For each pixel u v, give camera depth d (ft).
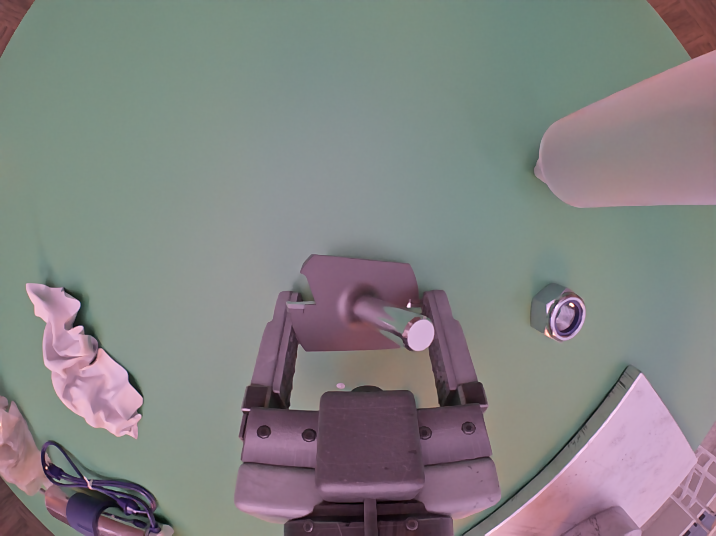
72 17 0.419
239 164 0.504
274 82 0.486
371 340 0.475
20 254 0.509
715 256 0.550
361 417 0.231
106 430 0.577
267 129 0.498
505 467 0.601
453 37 0.479
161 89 0.478
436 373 0.402
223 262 0.526
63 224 0.505
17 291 0.522
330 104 0.495
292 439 0.264
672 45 0.460
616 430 0.536
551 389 0.574
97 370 0.544
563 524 0.585
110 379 0.540
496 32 0.476
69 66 0.448
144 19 0.447
